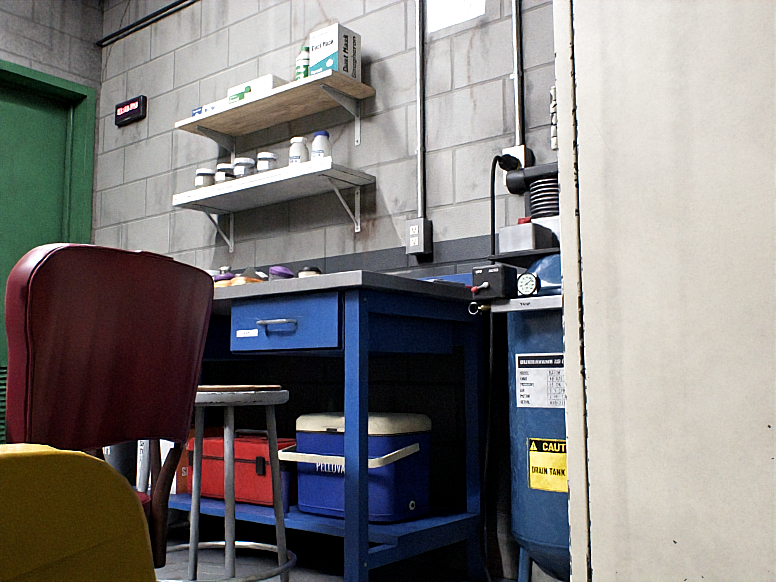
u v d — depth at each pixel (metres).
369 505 2.193
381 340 2.120
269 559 2.637
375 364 2.767
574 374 0.696
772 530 0.582
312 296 2.057
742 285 0.610
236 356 2.823
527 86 2.470
